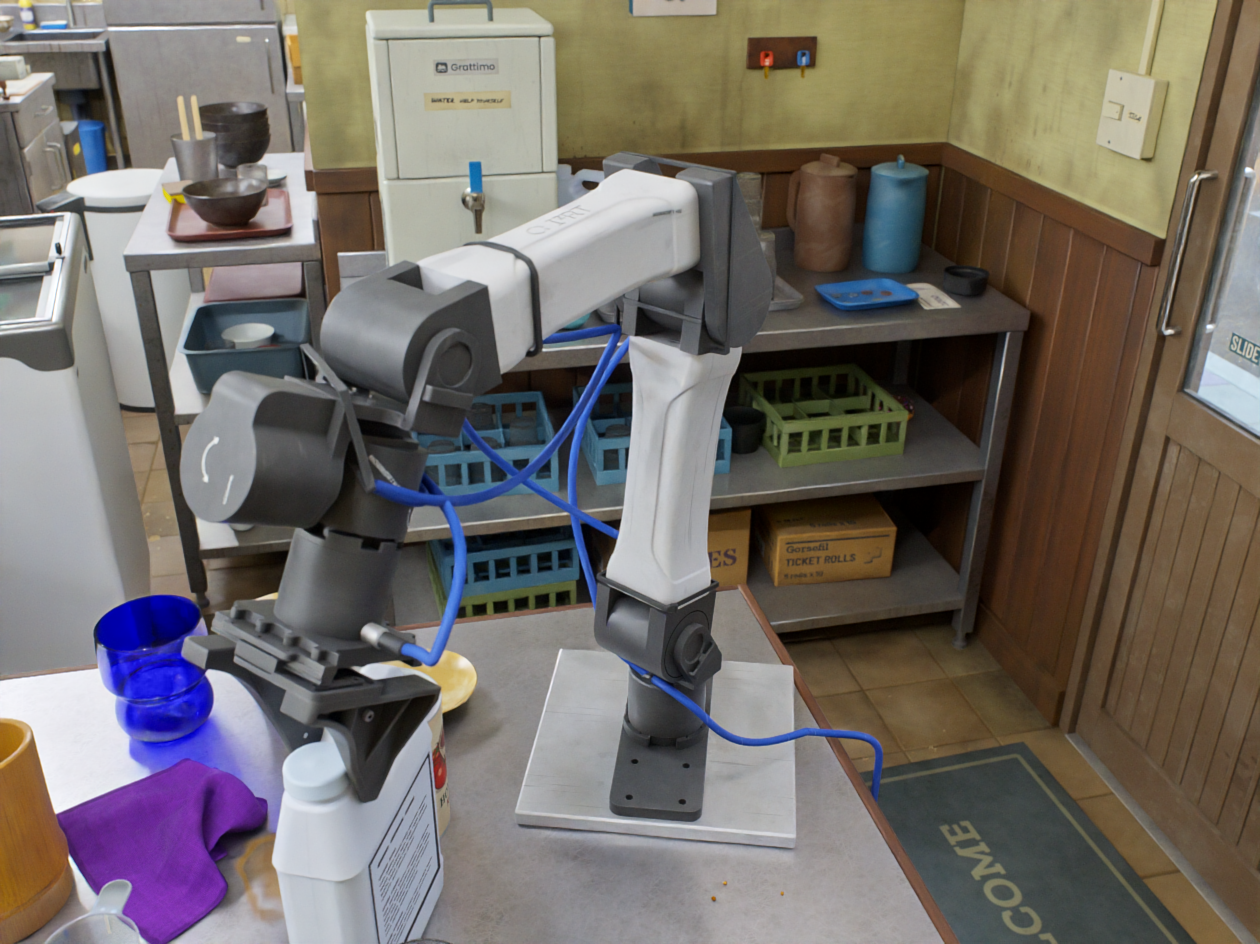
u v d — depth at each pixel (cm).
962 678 256.6
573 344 211.3
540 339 65.9
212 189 258.6
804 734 94.8
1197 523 199.2
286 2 618.4
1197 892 203.6
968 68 251.1
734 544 255.4
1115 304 210.0
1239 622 191.6
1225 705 196.4
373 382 60.6
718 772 92.7
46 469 194.2
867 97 254.3
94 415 208.9
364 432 60.6
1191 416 196.4
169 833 85.3
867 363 284.1
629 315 80.8
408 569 267.6
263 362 262.3
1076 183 217.9
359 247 243.6
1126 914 198.5
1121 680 224.0
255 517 55.7
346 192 238.0
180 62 559.0
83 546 202.1
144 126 567.9
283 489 55.5
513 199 212.9
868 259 250.6
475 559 236.4
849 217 245.9
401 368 58.3
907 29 249.6
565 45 235.0
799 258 251.2
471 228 213.5
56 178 433.5
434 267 63.7
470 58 200.4
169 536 307.6
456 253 65.2
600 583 88.6
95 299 246.1
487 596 241.2
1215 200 186.0
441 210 210.8
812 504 269.4
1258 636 187.7
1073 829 215.9
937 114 259.7
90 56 558.1
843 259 249.6
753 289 78.4
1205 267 189.7
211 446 55.8
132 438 358.7
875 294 236.1
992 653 263.2
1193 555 200.5
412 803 74.5
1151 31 192.0
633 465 84.3
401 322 58.8
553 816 88.5
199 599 277.1
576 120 242.2
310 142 232.1
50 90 437.8
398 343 58.4
